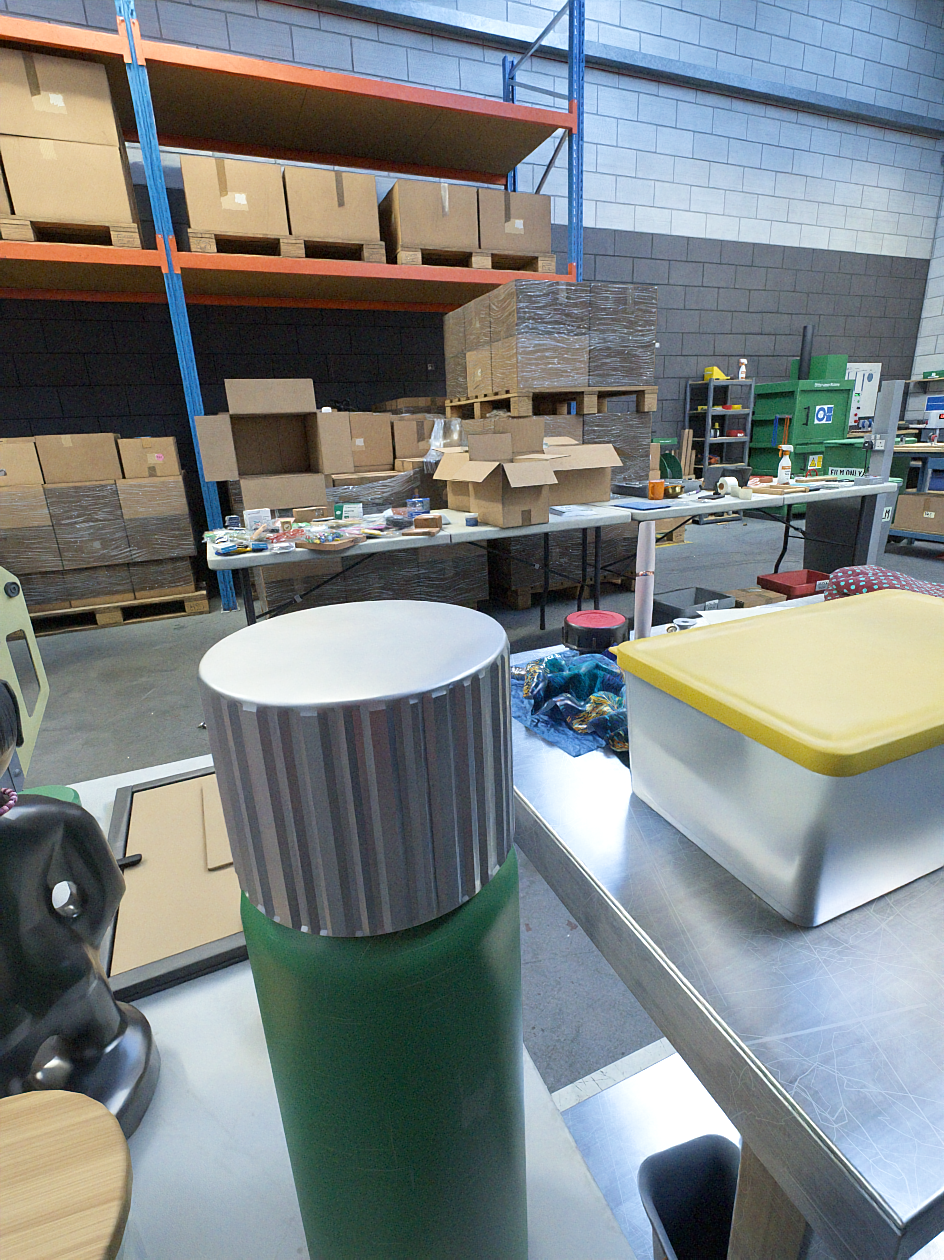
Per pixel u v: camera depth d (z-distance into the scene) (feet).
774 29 19.690
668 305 20.860
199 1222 0.766
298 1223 0.761
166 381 15.737
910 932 0.945
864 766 0.830
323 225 12.767
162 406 15.851
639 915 1.001
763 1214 0.861
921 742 0.871
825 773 0.830
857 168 22.414
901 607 1.420
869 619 1.348
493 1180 0.563
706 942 0.943
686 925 0.977
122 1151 0.562
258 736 0.391
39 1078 0.854
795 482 12.281
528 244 14.553
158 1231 0.759
